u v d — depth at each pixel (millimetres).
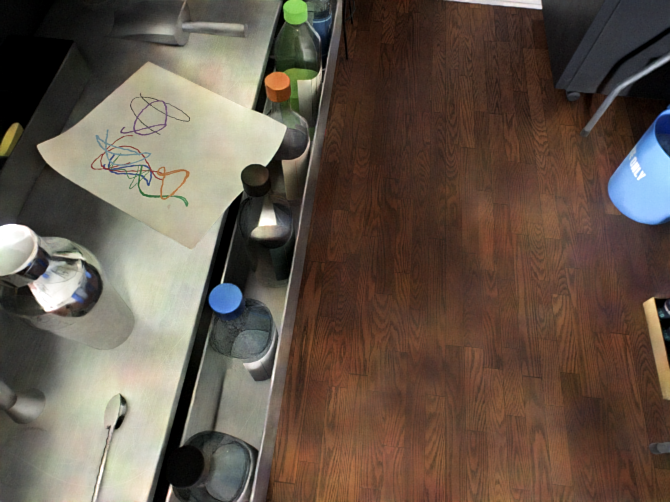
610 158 1737
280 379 660
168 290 576
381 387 1325
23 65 740
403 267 1506
